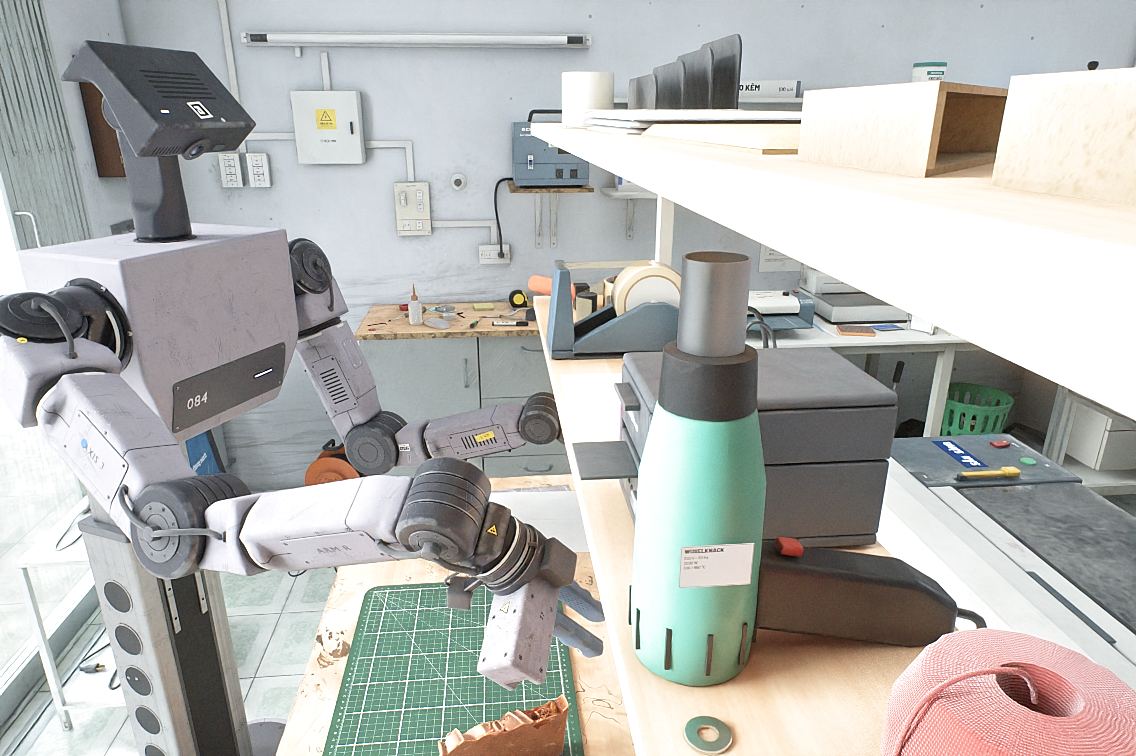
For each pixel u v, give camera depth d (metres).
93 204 2.375
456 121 2.819
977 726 0.299
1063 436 2.615
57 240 2.172
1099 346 0.085
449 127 2.824
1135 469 3.034
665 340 1.014
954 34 2.880
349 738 0.877
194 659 1.345
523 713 0.825
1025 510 1.185
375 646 1.029
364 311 3.033
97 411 0.789
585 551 1.256
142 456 0.777
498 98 2.805
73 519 1.987
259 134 2.756
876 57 2.882
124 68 0.902
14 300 0.847
